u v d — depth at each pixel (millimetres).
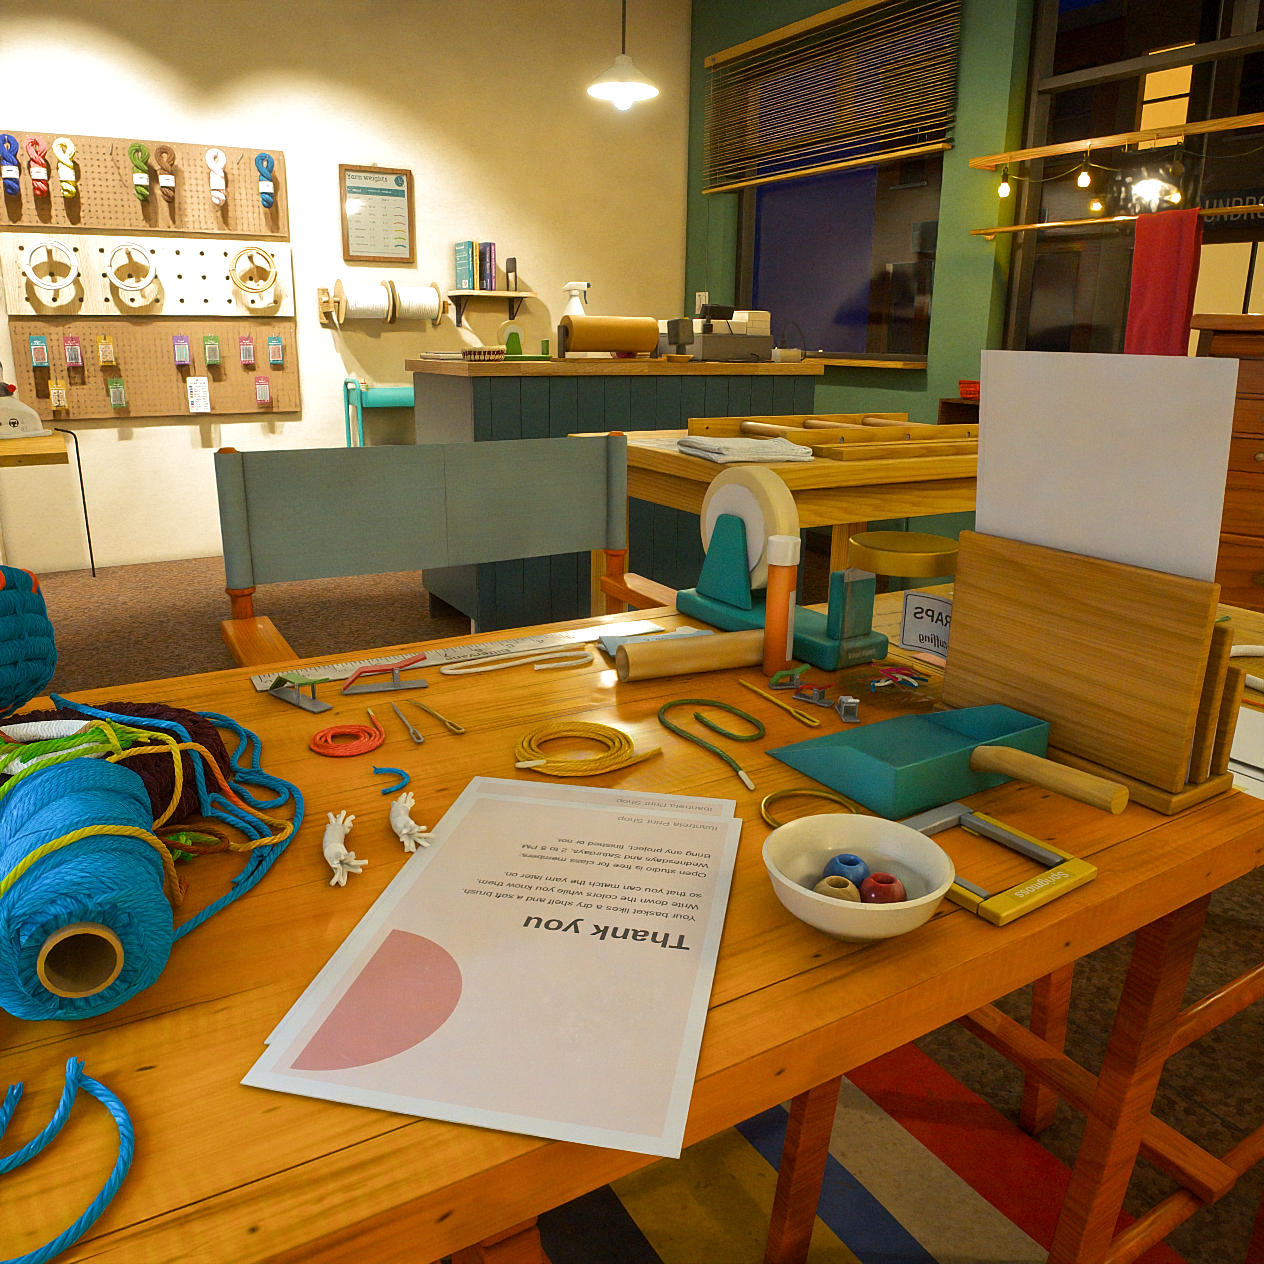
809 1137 1000
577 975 360
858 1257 1083
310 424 4650
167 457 4364
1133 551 499
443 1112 293
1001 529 567
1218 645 482
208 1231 252
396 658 715
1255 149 2721
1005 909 396
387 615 3631
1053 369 513
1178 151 2907
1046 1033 1200
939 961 373
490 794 503
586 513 1421
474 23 4556
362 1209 260
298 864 436
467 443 1295
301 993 349
